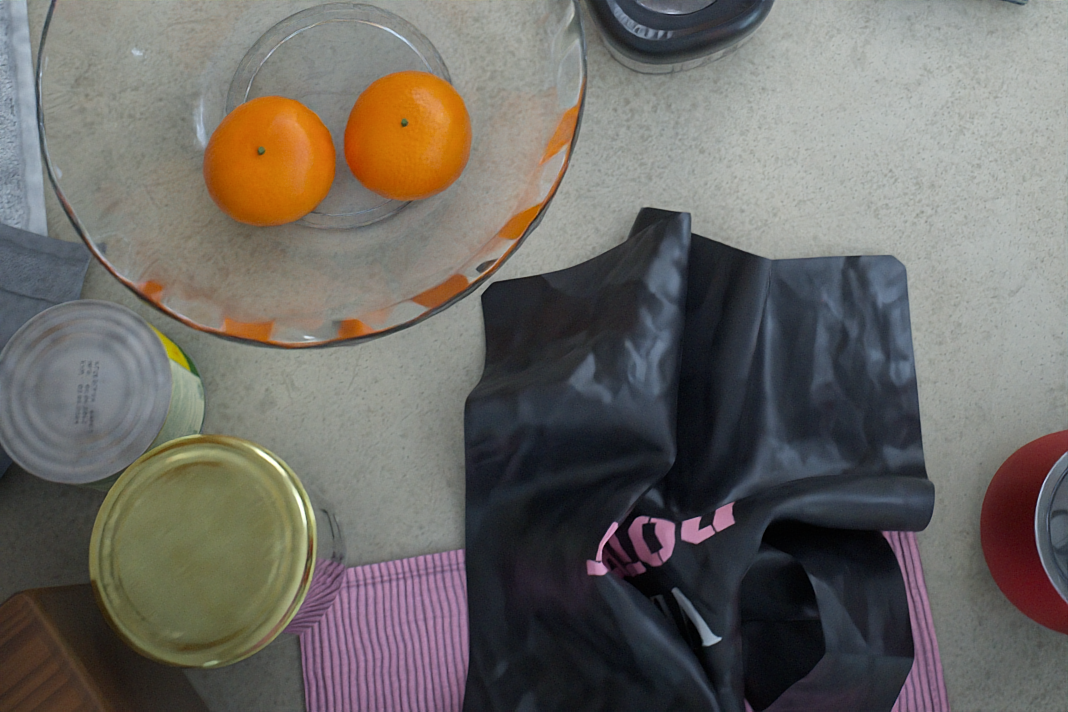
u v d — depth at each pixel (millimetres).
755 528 749
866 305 850
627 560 785
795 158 878
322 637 805
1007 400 845
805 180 874
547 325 836
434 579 814
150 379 743
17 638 665
